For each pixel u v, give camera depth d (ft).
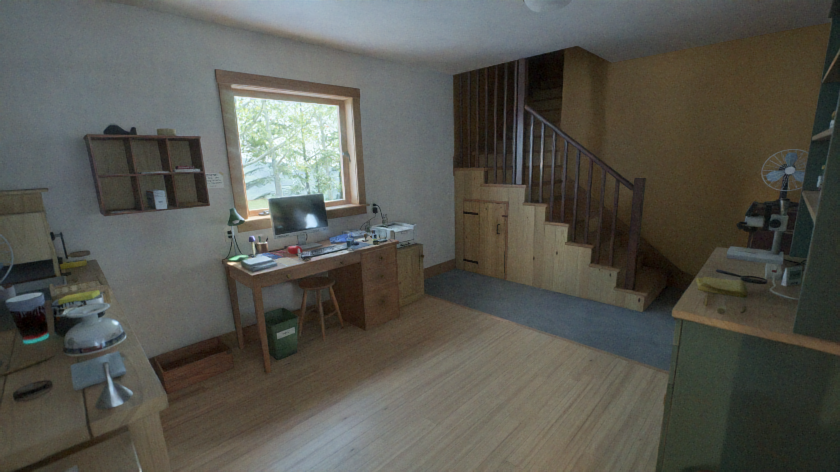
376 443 6.204
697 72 11.510
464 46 10.790
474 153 15.752
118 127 6.974
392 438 6.306
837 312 3.284
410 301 12.316
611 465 5.601
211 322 9.186
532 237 13.186
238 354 9.274
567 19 8.864
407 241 11.801
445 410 6.974
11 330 4.126
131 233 7.798
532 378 7.898
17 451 2.321
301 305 10.045
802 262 5.672
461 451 5.976
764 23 9.419
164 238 8.241
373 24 8.831
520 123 12.704
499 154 15.610
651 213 13.107
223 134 8.834
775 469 3.780
